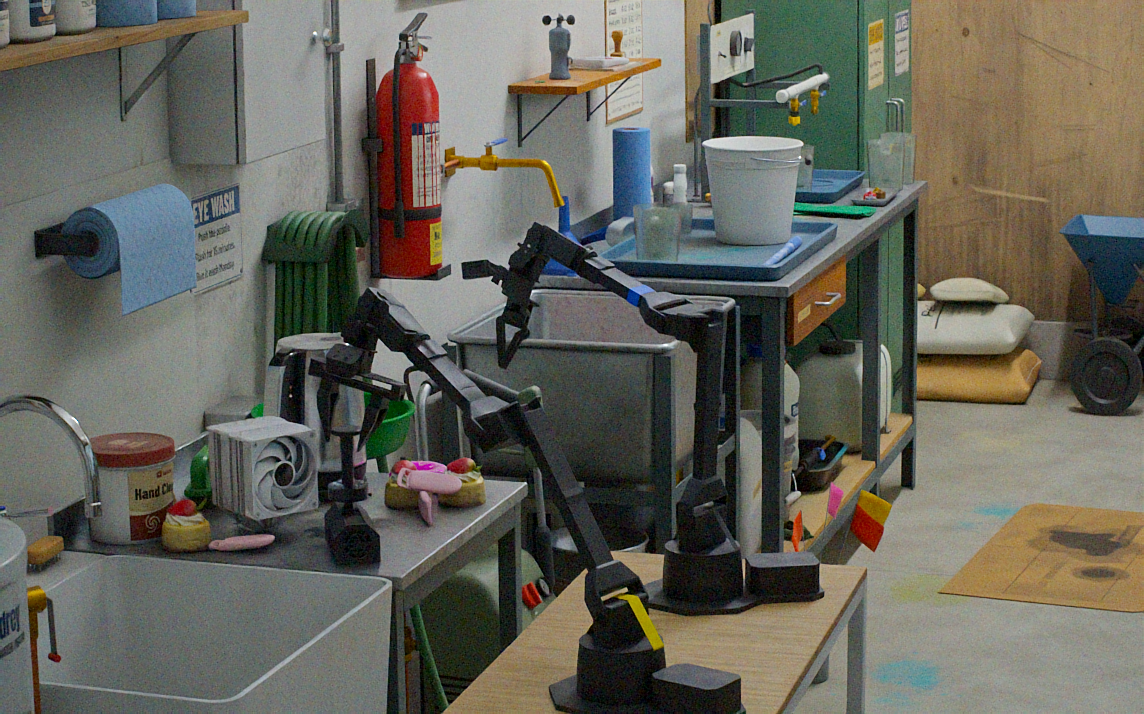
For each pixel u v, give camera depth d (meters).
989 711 6.059
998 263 9.598
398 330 3.997
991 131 9.526
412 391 5.868
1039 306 9.574
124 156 4.512
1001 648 6.518
